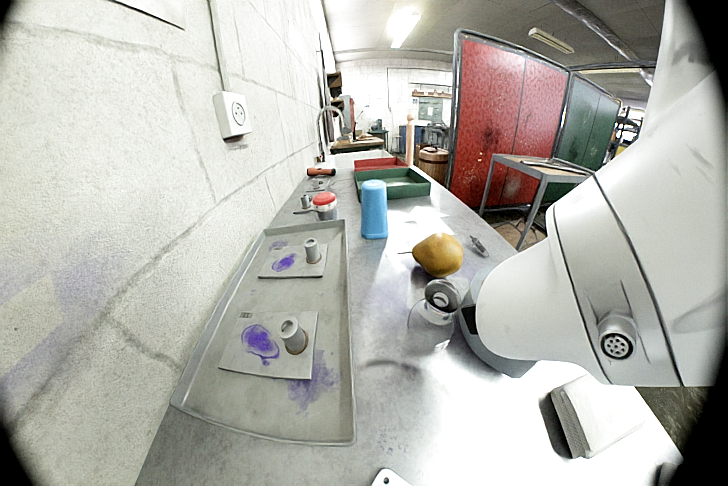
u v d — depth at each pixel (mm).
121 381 70
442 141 3348
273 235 386
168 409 98
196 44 174
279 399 128
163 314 141
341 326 195
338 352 168
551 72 835
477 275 174
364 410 121
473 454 73
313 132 1158
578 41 1229
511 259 73
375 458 88
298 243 350
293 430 106
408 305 210
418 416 109
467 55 921
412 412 113
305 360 157
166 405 107
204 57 198
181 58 154
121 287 95
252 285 261
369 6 2055
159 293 141
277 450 93
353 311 214
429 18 2283
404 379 139
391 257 290
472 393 112
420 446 90
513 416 83
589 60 1484
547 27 1382
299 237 369
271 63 470
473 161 1356
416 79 4941
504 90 1012
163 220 158
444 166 1822
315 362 160
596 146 1073
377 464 84
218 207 271
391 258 288
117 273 93
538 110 1041
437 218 372
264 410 118
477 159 1344
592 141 1057
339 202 508
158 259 146
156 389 103
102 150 77
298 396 132
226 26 232
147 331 115
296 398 130
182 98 172
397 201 473
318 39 1515
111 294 83
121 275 97
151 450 61
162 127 147
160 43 114
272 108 503
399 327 187
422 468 76
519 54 833
